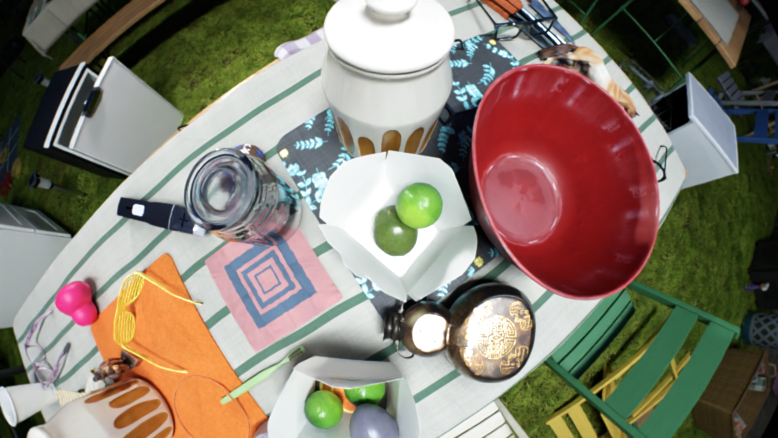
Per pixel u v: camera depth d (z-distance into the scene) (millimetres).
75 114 811
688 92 622
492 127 334
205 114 415
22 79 1478
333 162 395
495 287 312
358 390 282
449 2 449
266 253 375
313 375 253
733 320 966
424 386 343
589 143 313
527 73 264
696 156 689
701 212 1112
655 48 1347
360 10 193
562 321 347
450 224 336
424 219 277
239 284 367
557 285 252
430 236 375
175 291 365
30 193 1217
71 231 1170
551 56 407
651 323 1027
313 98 415
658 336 453
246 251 376
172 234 383
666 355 404
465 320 299
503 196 378
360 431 243
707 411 757
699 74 1339
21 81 1477
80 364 341
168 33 1362
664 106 842
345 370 288
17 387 241
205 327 356
